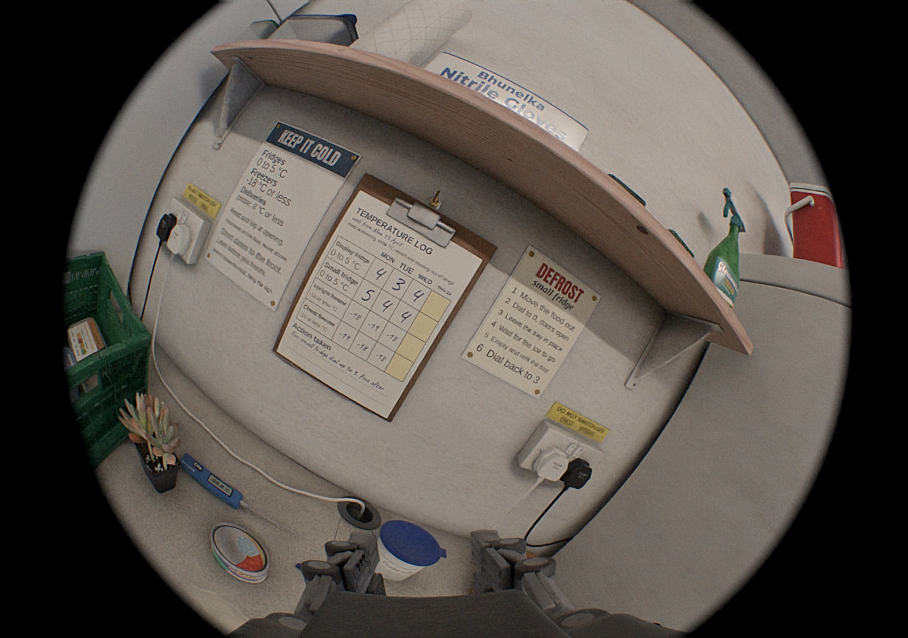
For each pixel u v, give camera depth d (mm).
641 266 446
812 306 223
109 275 244
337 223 477
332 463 548
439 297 503
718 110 490
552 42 455
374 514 529
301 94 443
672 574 263
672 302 483
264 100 435
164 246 456
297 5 329
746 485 253
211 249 471
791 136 272
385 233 484
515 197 504
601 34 450
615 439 584
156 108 206
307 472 534
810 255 281
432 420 547
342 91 385
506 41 452
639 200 359
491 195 501
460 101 294
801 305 264
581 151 498
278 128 449
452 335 529
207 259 473
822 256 219
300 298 487
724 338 415
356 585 82
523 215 509
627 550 416
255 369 513
